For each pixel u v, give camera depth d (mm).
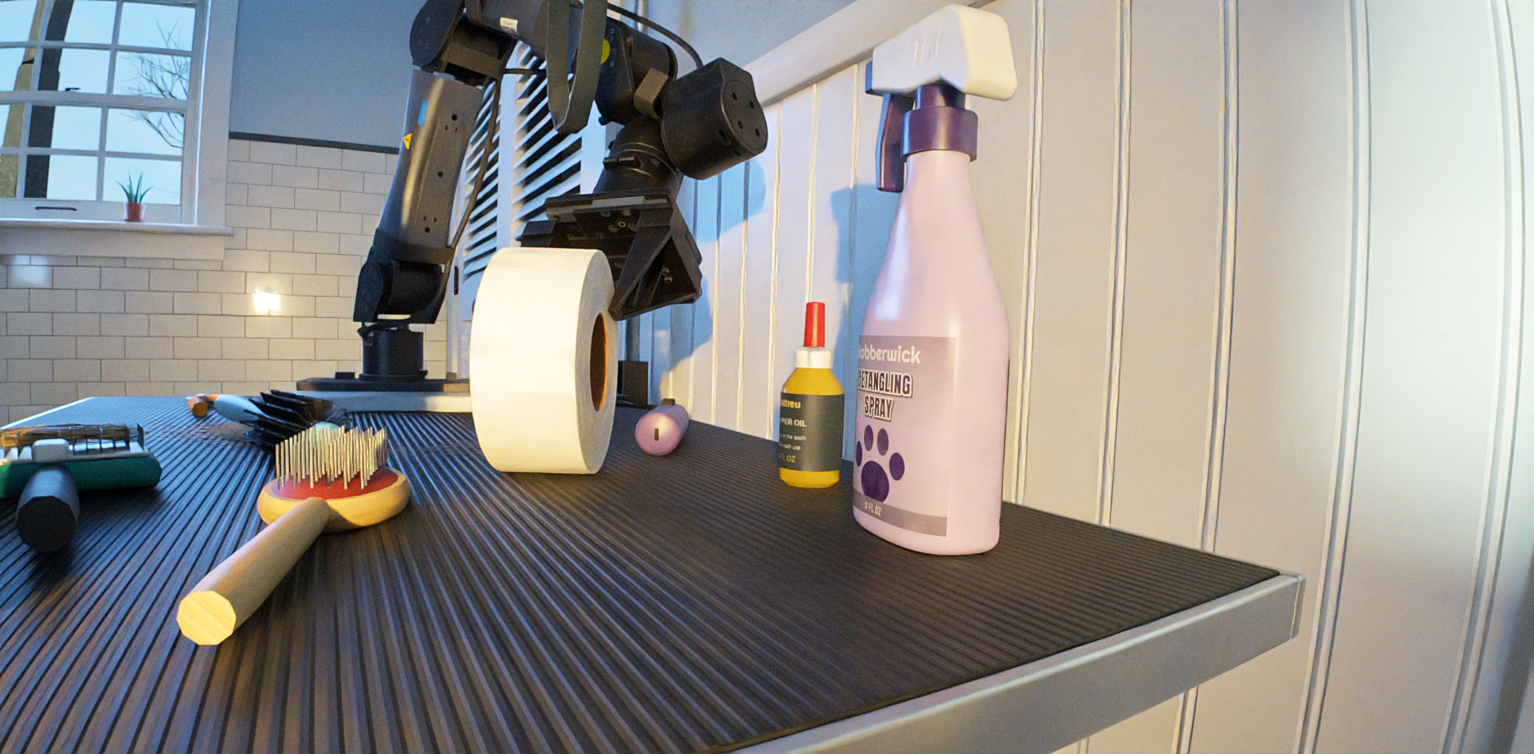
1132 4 409
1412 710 290
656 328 1017
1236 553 365
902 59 329
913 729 173
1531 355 255
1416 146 291
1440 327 286
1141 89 407
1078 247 447
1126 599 253
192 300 2347
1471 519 274
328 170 2538
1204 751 375
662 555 290
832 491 423
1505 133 259
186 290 2335
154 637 184
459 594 238
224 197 2359
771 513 365
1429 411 290
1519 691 251
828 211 669
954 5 293
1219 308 375
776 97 731
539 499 379
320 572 250
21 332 2074
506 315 388
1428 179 287
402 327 805
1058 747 203
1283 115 341
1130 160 415
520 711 165
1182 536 390
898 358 307
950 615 236
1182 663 235
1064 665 202
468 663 188
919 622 229
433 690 172
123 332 2243
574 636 209
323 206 2540
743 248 808
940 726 177
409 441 552
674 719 165
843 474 478
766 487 428
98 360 2208
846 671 193
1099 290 435
